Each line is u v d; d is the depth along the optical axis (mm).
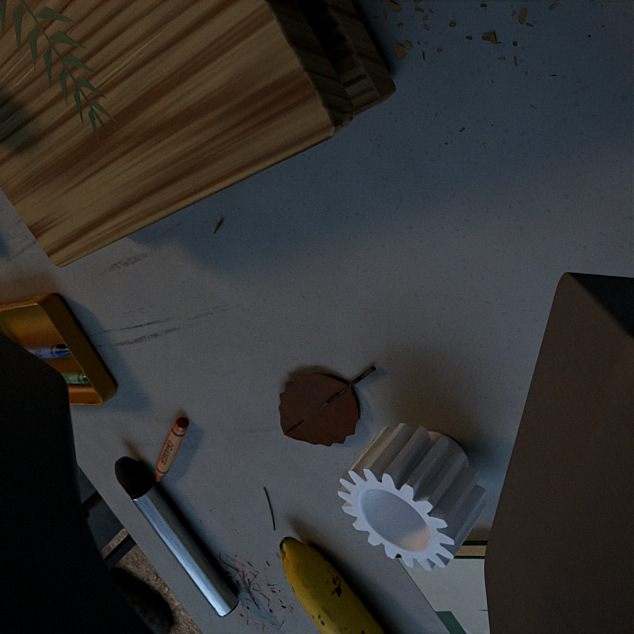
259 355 406
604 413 90
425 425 358
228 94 260
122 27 272
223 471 503
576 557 98
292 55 236
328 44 255
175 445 507
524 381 308
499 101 249
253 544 536
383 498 352
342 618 464
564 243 263
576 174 247
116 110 299
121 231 344
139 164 310
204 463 512
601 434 91
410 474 326
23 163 361
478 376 321
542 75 236
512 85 243
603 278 105
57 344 529
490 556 136
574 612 100
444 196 282
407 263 310
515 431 326
